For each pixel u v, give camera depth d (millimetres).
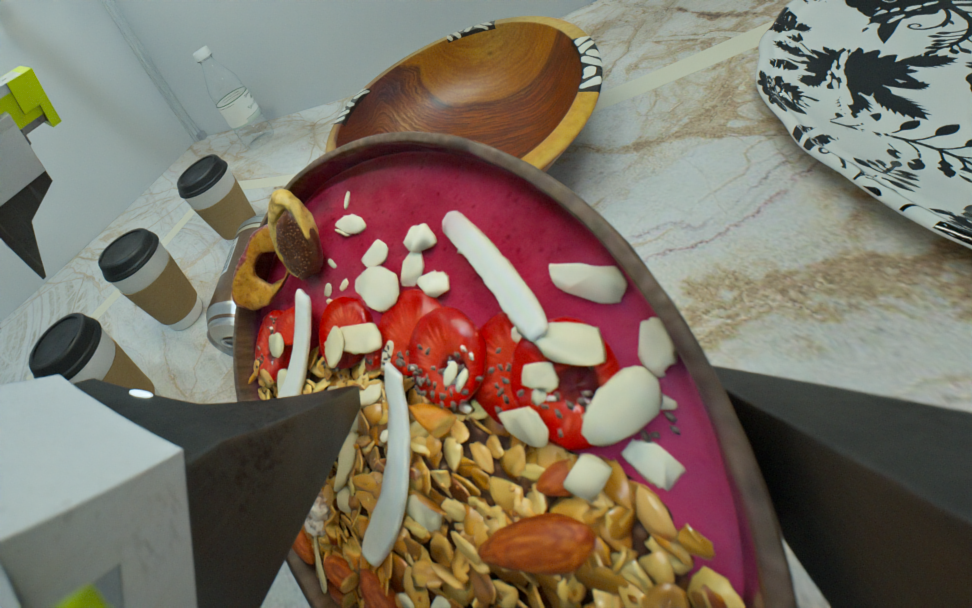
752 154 77
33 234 139
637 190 124
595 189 149
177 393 191
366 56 519
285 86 632
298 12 559
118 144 704
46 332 192
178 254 401
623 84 191
